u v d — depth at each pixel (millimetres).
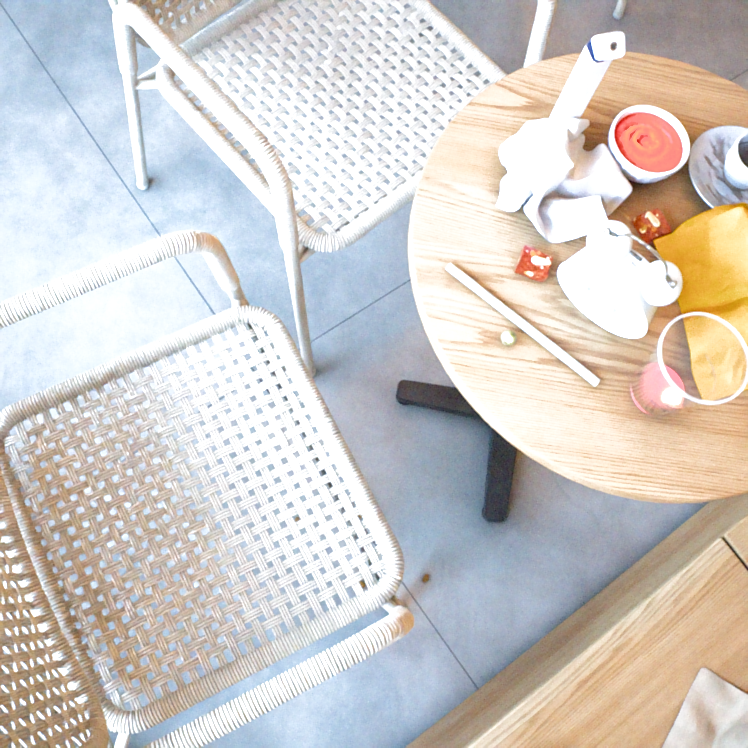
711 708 1125
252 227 1763
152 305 1687
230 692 1474
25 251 1697
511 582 1583
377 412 1663
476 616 1557
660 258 796
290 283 1333
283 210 1136
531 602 1575
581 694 1118
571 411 908
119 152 1789
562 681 1121
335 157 1334
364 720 1481
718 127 1024
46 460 1138
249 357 1672
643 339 943
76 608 1082
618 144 985
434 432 1661
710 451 909
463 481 1636
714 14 2077
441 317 927
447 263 949
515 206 970
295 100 1365
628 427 908
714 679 1135
